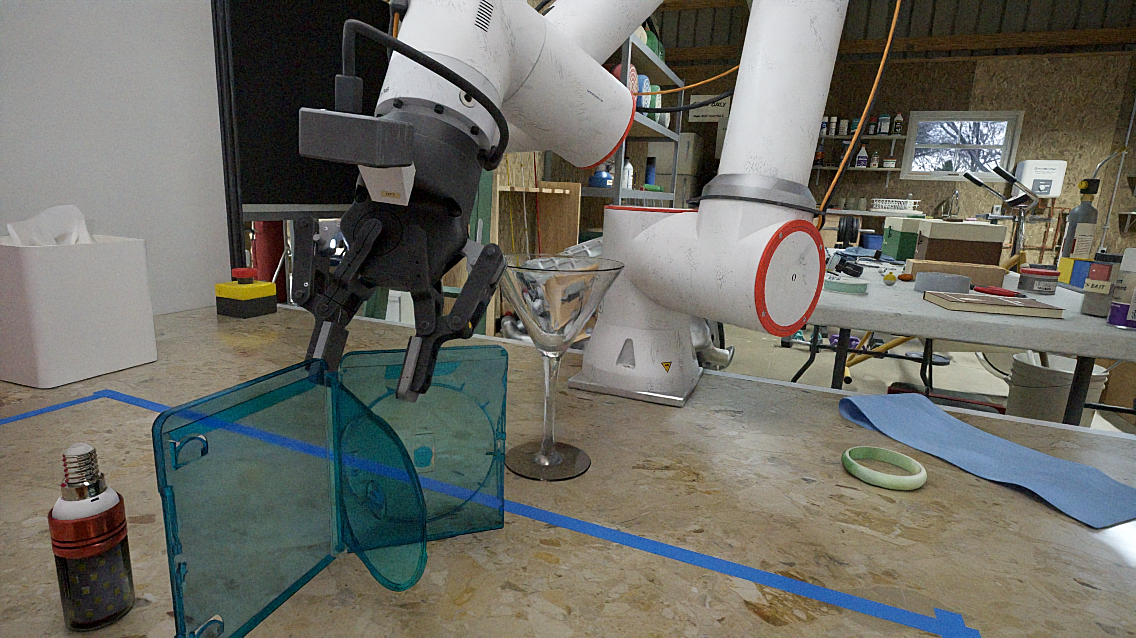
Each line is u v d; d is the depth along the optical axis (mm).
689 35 6884
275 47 2274
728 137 591
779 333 572
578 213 3209
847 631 328
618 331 693
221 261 1078
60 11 807
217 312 1008
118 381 664
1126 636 335
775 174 558
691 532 418
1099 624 344
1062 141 5657
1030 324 1090
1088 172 5625
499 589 349
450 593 343
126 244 690
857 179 6372
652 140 4552
